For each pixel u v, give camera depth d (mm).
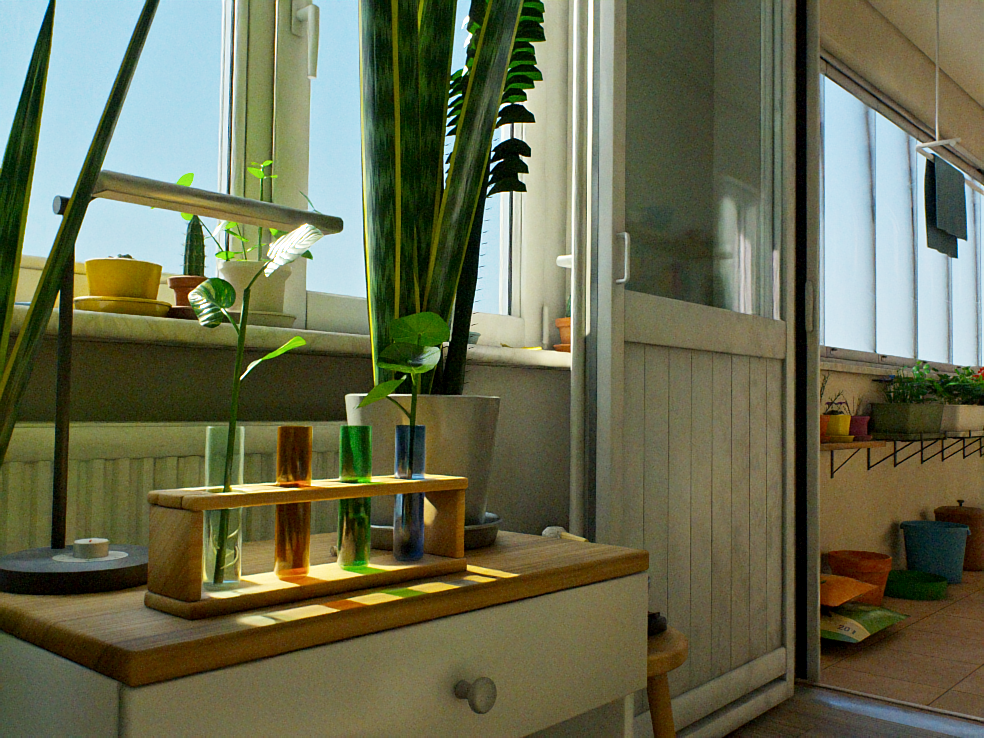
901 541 4363
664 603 1920
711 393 2100
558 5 2219
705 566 2064
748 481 2244
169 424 1237
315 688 681
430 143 1060
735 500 2187
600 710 1036
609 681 961
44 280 617
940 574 4079
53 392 1253
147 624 650
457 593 793
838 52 3985
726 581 2143
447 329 919
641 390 1863
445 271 1042
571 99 2237
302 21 1619
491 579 836
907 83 4547
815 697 2419
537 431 2028
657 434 1910
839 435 3480
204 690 613
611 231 1768
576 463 1768
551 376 2068
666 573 1929
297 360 1554
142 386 1348
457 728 791
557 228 2201
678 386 1982
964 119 5284
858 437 3616
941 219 4151
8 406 614
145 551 830
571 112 2235
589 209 1802
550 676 888
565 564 921
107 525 1176
